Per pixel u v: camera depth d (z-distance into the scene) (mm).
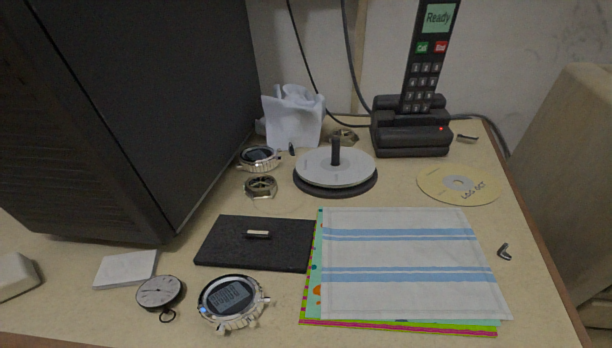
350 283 235
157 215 235
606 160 285
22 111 160
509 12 357
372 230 276
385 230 276
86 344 208
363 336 208
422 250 257
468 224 279
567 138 344
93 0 161
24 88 149
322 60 429
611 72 337
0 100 157
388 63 420
